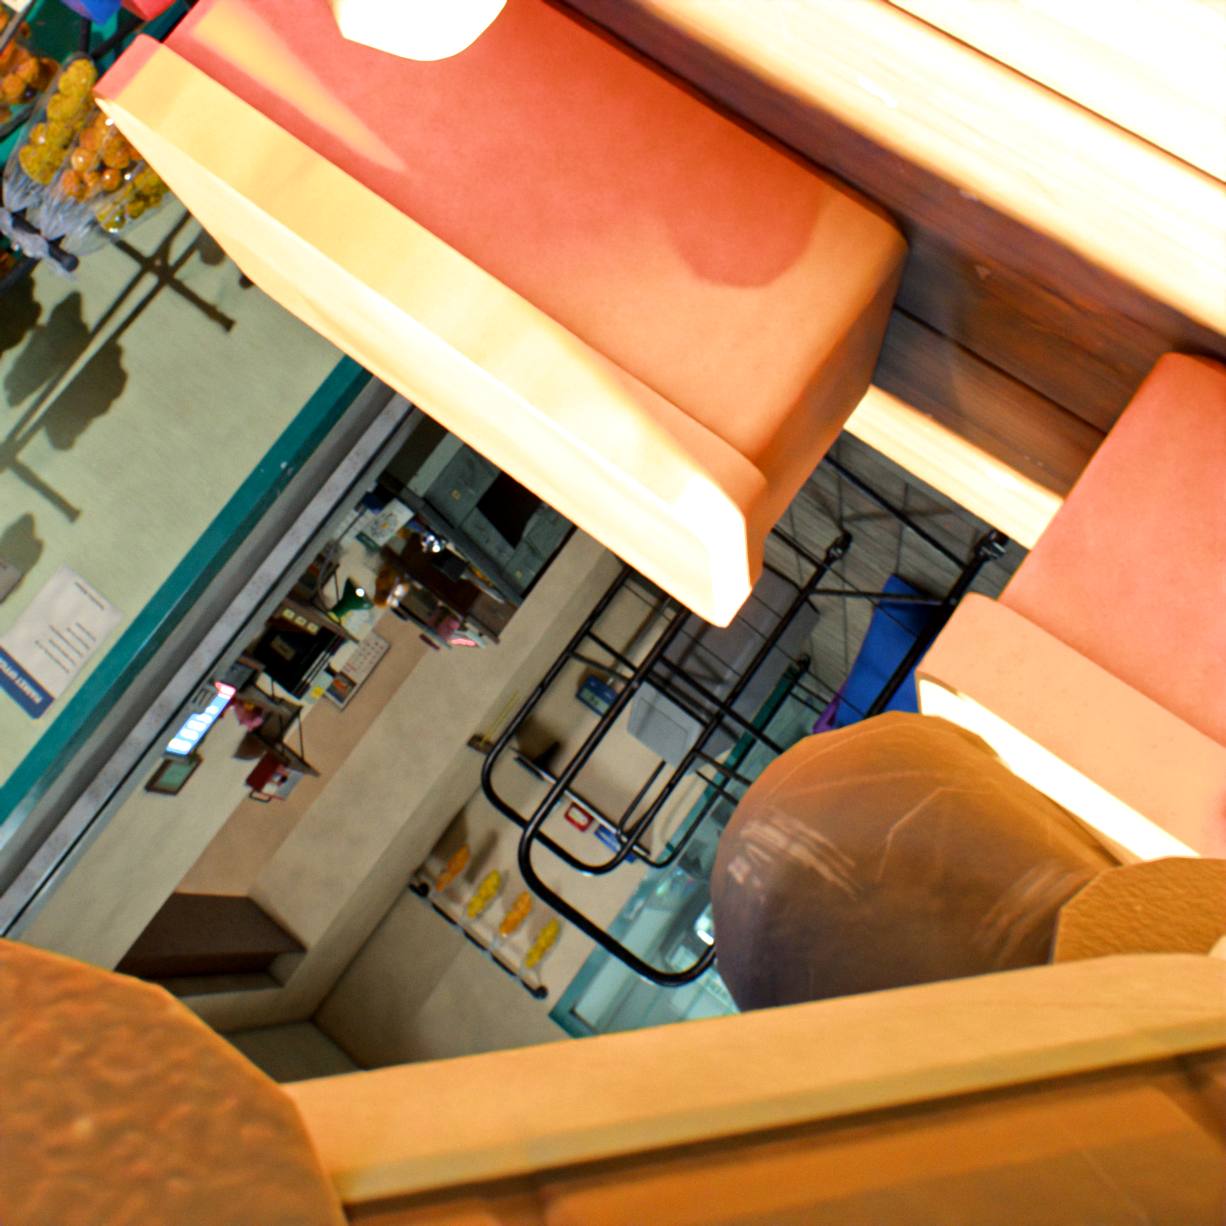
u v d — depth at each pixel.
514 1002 8.124
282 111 0.386
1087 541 0.308
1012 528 0.520
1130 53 0.250
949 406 0.457
